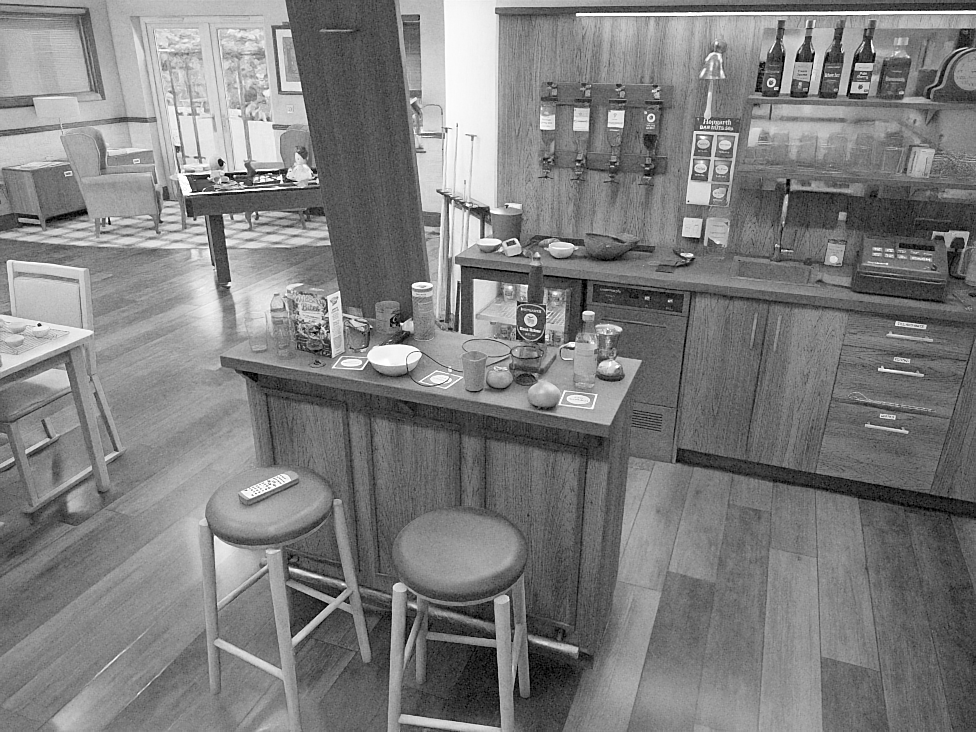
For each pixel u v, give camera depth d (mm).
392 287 2470
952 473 3058
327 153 2283
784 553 2916
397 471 2314
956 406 2956
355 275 2499
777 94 3171
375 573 2508
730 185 3468
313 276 6302
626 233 3522
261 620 2562
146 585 2723
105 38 8519
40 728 2156
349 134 2219
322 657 2410
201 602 2642
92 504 3195
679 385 3376
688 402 3362
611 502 2192
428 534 1893
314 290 2230
